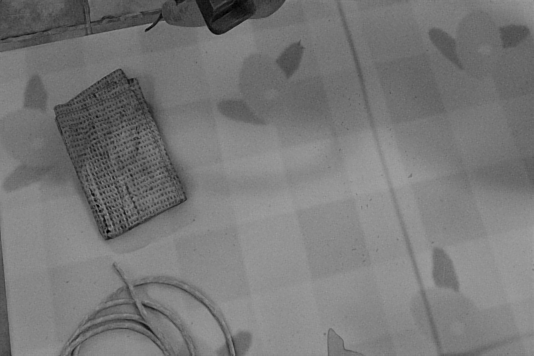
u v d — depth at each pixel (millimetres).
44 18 1760
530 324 674
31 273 668
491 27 789
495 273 690
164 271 675
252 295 671
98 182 693
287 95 747
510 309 678
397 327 667
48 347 646
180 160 716
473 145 737
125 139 711
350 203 708
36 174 703
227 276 676
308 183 714
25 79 739
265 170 716
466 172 726
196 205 700
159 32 767
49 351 644
